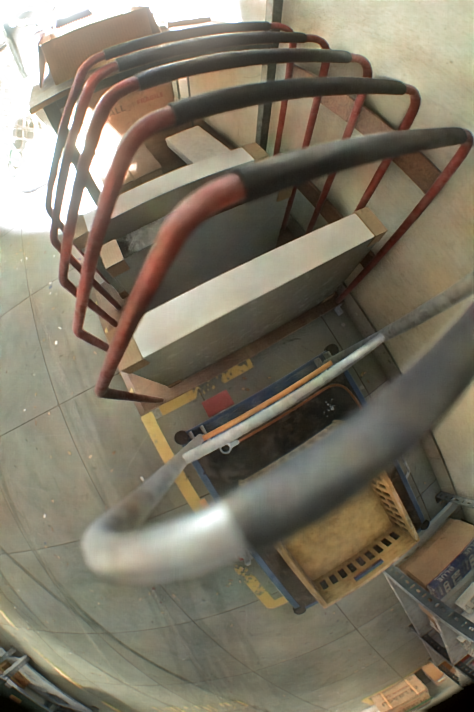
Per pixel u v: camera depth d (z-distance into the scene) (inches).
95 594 25.86
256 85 8.76
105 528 4.50
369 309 36.31
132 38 14.78
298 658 20.03
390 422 3.28
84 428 36.14
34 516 30.39
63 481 33.12
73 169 54.20
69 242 17.31
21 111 72.99
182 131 48.18
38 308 42.44
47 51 12.05
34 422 36.01
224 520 3.06
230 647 22.28
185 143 43.86
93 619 23.25
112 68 11.41
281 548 19.54
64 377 38.61
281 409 16.24
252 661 20.36
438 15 5.58
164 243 7.59
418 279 25.00
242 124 39.90
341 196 30.10
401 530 21.96
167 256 7.95
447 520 25.23
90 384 38.36
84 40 12.96
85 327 41.29
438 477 31.62
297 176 7.23
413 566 20.98
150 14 13.68
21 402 36.98
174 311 20.81
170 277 32.94
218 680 17.44
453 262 19.51
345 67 17.08
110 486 33.37
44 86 16.60
